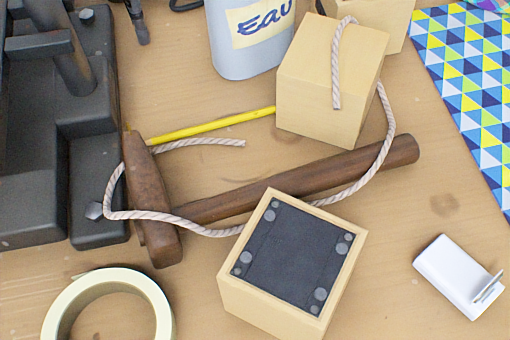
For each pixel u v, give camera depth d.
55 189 0.434
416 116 0.527
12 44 0.400
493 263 0.446
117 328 0.423
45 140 0.458
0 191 0.433
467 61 0.559
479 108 0.526
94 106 0.477
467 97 0.534
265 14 0.488
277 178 0.451
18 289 0.441
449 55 0.564
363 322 0.422
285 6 0.497
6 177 0.440
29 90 0.488
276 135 0.518
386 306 0.428
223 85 0.552
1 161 0.356
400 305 0.428
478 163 0.493
